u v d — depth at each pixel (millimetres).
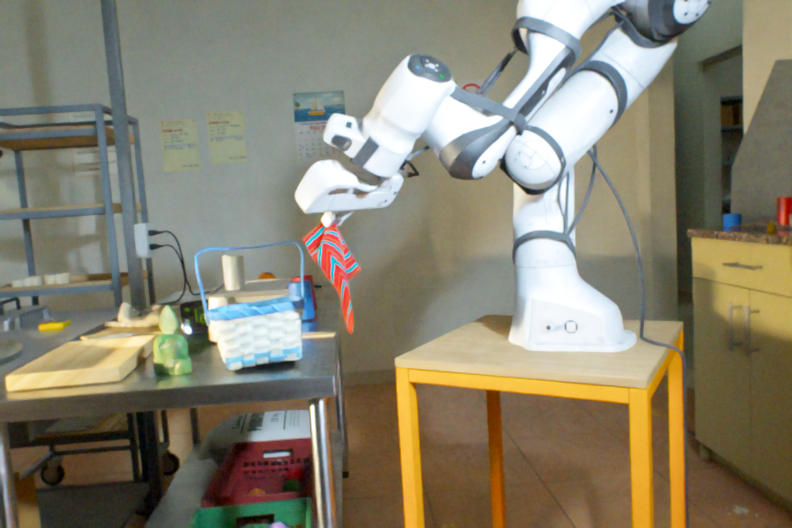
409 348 3966
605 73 1066
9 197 3748
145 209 2677
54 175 3751
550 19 953
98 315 2062
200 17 3716
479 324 1388
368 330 3941
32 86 3699
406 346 3964
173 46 3722
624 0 1017
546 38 955
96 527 1968
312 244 1106
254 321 1201
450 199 3895
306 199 998
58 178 3754
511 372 1028
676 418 1289
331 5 3751
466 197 3900
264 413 2432
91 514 2057
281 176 3826
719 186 5674
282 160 3817
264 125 3793
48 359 1352
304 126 3803
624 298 4014
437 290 3943
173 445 3136
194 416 2571
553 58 954
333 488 1201
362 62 3791
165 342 1226
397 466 2717
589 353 1084
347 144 983
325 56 3776
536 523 2176
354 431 3168
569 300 1127
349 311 1101
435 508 2327
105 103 3730
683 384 1086
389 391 3801
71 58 3696
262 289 1877
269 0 3729
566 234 1131
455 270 3937
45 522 2022
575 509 2255
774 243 2010
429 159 3866
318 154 3823
